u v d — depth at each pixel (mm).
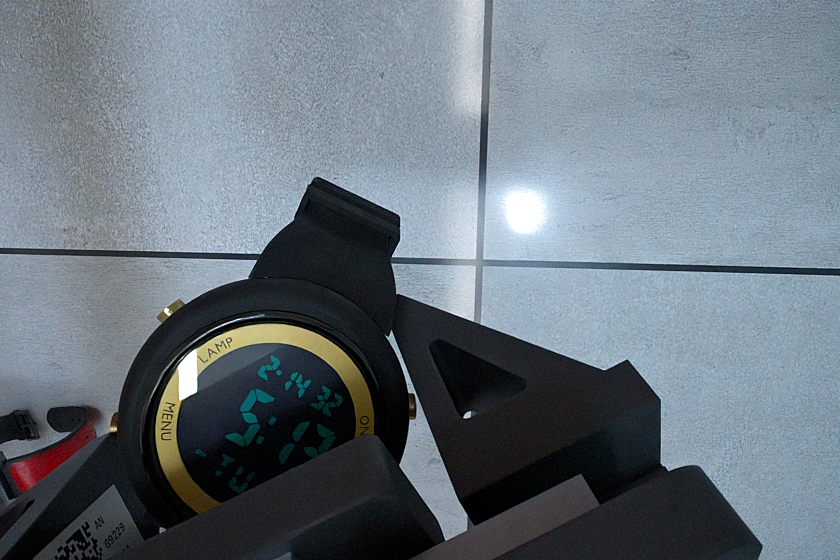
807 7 266
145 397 88
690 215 306
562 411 81
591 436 78
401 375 98
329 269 103
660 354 336
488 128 299
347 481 55
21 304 364
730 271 315
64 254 348
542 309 333
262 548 53
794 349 327
